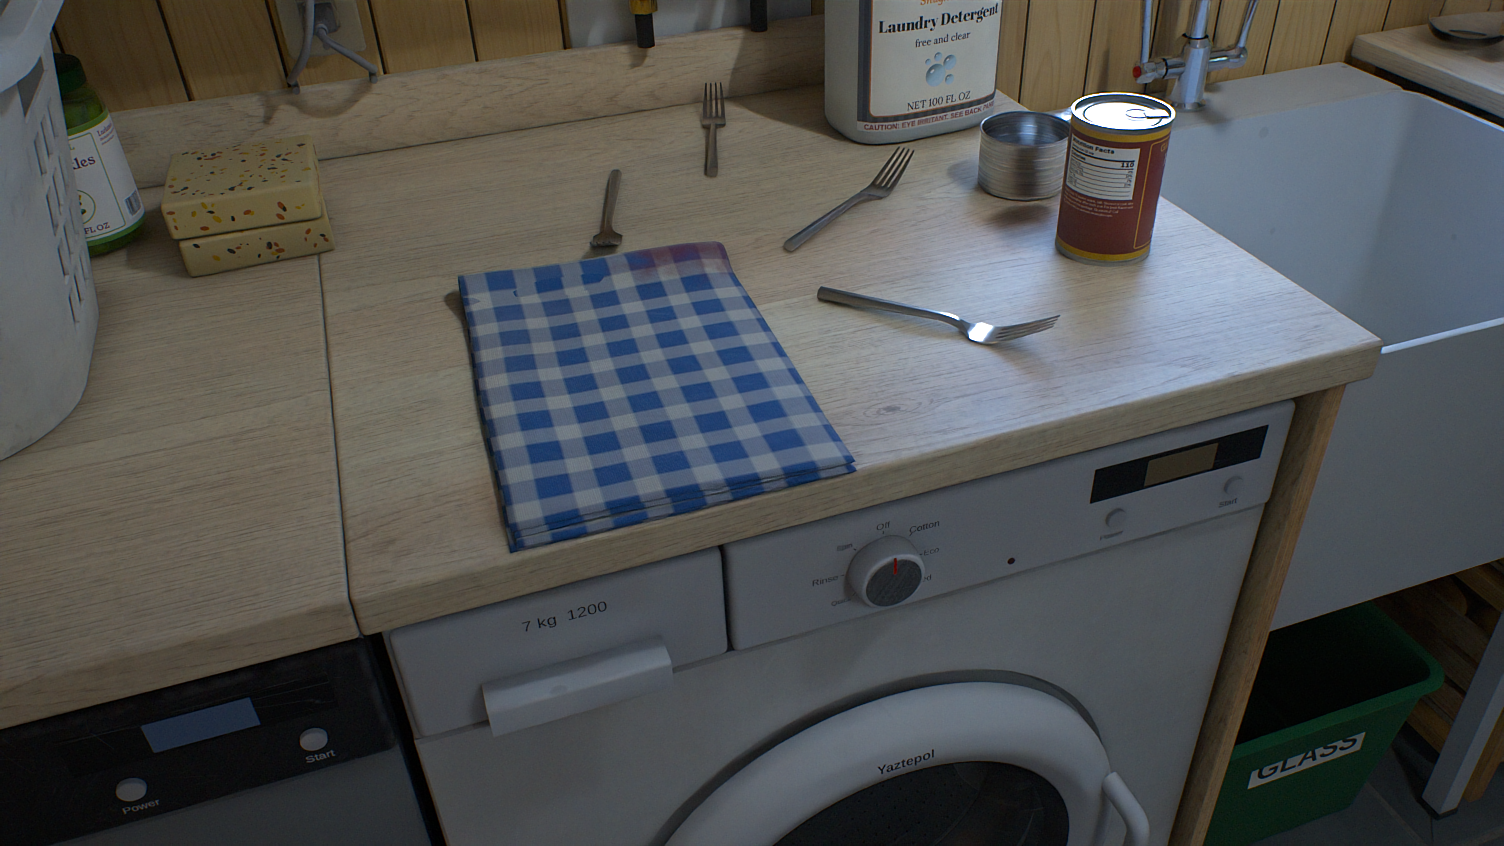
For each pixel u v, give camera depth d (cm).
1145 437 84.3
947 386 78.1
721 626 79.5
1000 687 92.6
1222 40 144.3
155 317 89.1
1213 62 136.3
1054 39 136.2
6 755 65.6
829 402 77.0
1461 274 138.7
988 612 89.0
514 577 66.3
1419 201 142.5
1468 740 149.1
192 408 78.7
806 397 76.7
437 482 71.3
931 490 80.1
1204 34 134.0
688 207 102.1
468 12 113.0
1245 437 87.2
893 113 109.8
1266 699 175.1
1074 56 138.4
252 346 85.1
